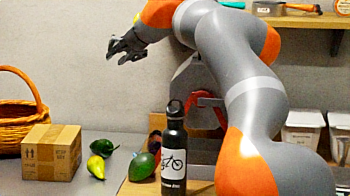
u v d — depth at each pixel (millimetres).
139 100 2672
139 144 2570
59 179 2220
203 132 2629
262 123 1534
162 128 2658
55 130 2321
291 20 2261
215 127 2215
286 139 2374
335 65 2491
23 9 2675
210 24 1705
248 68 1630
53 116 2761
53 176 2219
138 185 2192
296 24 2255
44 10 2659
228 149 1508
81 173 2293
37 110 2447
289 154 1459
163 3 2058
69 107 2738
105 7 2608
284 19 2281
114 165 2363
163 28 2111
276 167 1440
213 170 2211
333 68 2495
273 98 1580
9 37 2716
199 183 2206
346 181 2087
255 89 1592
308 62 2507
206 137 2632
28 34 2697
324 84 2515
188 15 1896
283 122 1609
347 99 2512
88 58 2672
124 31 2616
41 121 2450
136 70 2645
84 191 2148
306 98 2541
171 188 2071
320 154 2458
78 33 2655
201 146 2477
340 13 2325
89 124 2738
